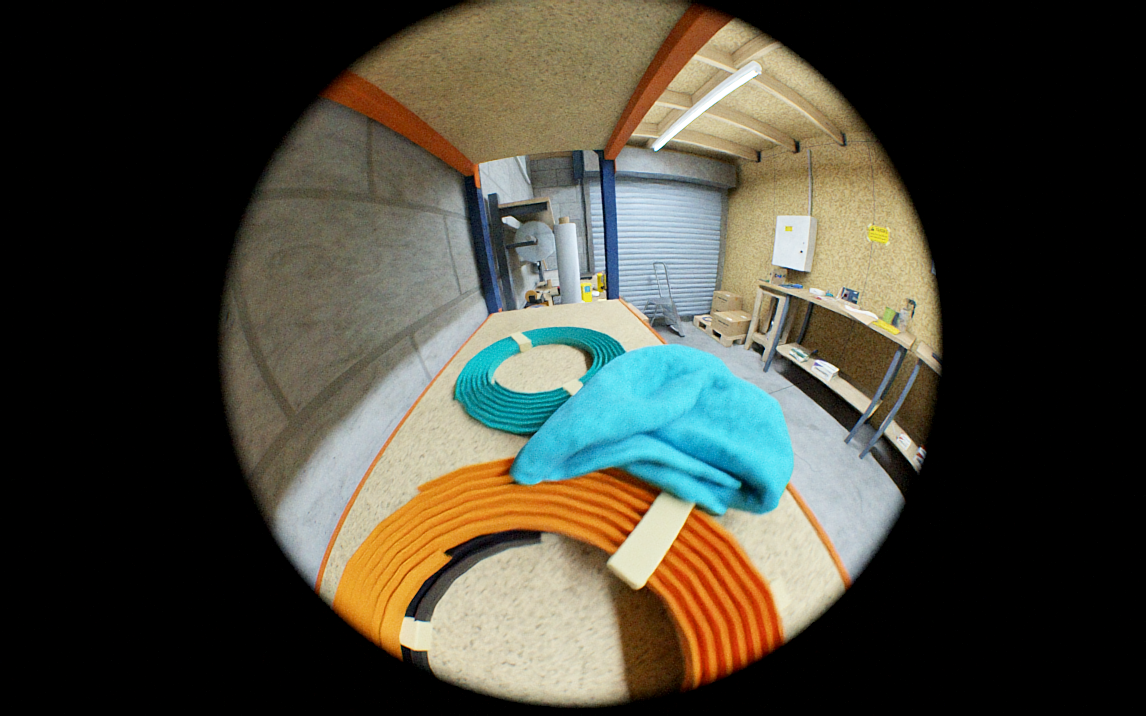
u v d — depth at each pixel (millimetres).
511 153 430
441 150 287
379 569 56
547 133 356
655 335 414
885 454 491
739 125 983
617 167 1872
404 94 121
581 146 439
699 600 54
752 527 97
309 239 104
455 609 63
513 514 114
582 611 71
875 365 781
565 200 2247
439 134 257
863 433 755
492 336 478
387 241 232
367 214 183
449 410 251
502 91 192
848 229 847
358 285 186
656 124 1404
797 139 913
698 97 833
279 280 77
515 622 63
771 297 1908
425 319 339
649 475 115
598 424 123
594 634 57
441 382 313
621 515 110
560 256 788
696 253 2623
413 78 100
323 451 112
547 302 1126
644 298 2882
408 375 278
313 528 61
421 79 108
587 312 578
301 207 82
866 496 398
